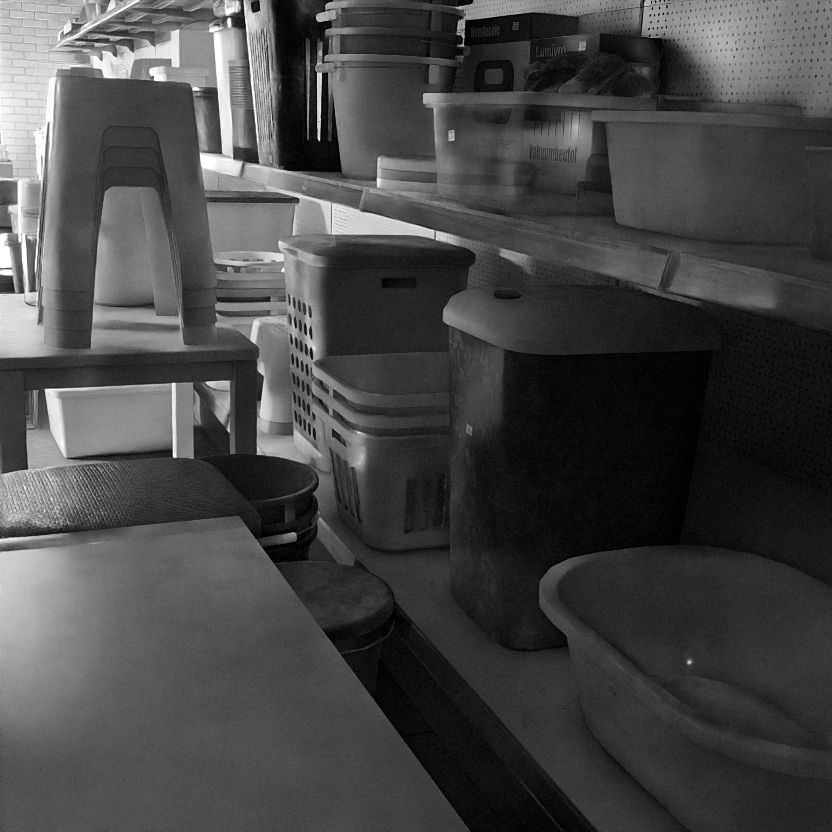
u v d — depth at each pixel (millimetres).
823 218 1168
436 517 2328
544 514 1826
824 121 1272
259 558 776
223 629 667
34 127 11865
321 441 2790
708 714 1721
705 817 1381
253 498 2362
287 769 527
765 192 1302
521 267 2749
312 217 4366
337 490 2520
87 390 3385
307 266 2700
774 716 1723
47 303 2425
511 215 1594
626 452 1850
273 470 2346
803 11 1789
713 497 2083
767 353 1918
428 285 2737
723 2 1972
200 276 2501
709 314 2062
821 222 1172
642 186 1437
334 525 2463
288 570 1992
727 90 1976
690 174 1336
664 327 1803
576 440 1804
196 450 3598
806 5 1782
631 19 2242
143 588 719
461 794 1812
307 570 1996
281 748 544
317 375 2390
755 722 1703
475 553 1965
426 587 2155
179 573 745
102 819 483
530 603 1872
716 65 2001
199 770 523
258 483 2357
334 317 2673
